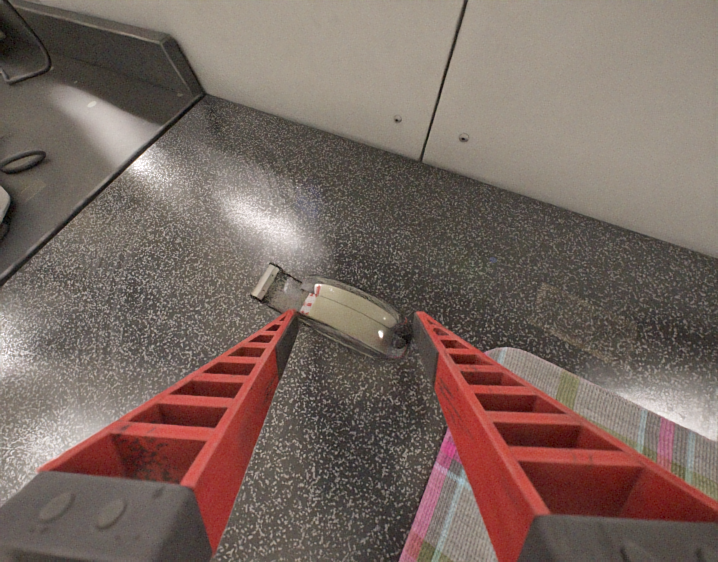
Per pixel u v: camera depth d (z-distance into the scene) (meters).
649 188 0.168
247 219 0.229
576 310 0.170
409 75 0.186
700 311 0.162
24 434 0.172
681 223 0.175
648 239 0.185
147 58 0.294
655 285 0.171
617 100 0.141
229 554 0.136
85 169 0.280
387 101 0.212
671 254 0.179
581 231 0.193
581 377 0.154
